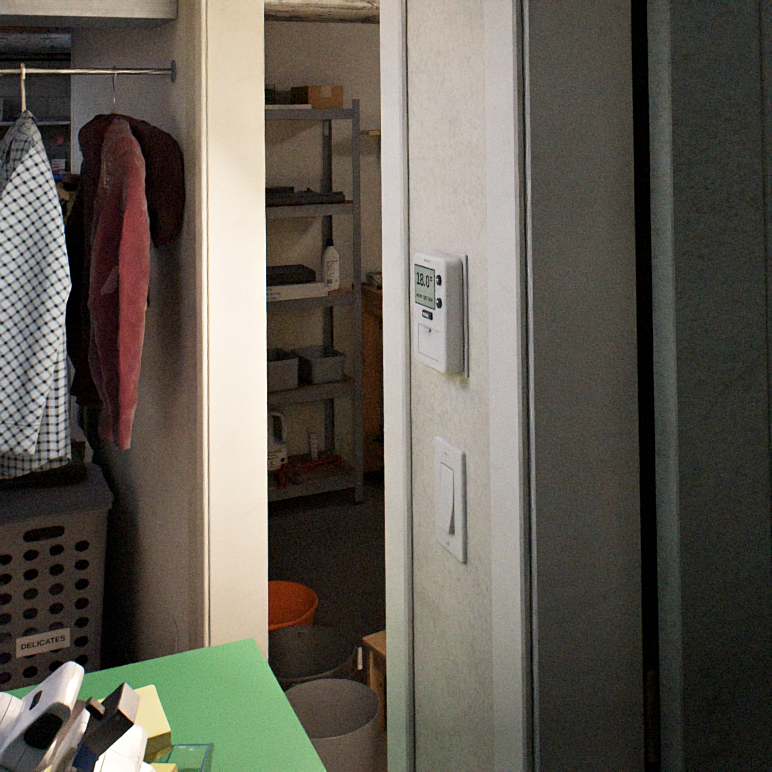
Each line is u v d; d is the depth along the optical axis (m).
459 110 1.148
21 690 1.551
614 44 1.060
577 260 1.032
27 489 2.988
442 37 1.188
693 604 1.026
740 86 1.078
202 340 2.218
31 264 2.181
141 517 2.946
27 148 2.218
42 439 2.196
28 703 0.980
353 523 4.320
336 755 2.332
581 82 1.041
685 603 1.022
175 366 2.528
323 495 4.643
